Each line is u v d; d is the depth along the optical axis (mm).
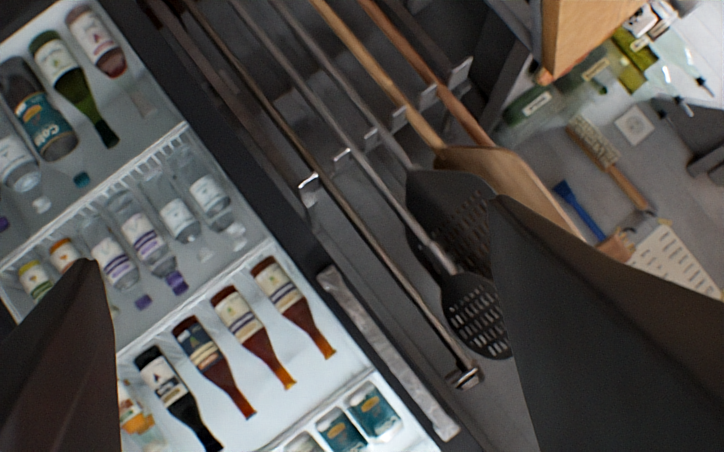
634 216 2116
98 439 95
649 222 2119
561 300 88
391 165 2137
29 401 76
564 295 87
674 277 2088
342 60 2194
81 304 97
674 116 2126
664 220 2118
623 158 2153
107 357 105
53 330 87
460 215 1670
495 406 2017
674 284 80
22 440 73
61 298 94
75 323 93
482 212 1621
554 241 94
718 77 2209
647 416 71
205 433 1517
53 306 92
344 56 2196
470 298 1664
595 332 80
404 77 2187
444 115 2043
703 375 64
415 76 2188
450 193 1661
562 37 1142
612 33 1839
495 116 1966
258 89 1741
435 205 1710
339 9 2224
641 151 2158
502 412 2014
